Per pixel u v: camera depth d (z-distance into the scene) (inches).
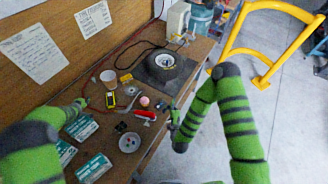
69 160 31.13
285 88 92.50
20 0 26.49
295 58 109.72
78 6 34.77
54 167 13.13
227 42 74.96
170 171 61.88
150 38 56.22
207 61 100.34
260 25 131.70
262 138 73.06
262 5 64.28
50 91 37.94
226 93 19.10
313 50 103.44
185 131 25.05
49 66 34.96
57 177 13.01
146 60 44.78
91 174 26.55
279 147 71.20
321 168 67.27
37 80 34.00
